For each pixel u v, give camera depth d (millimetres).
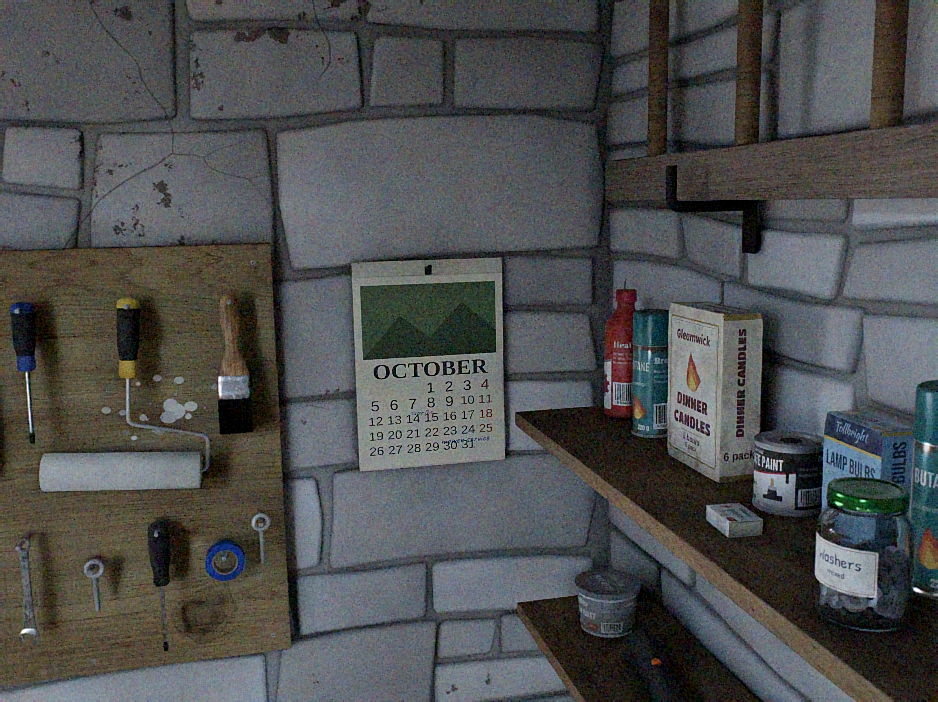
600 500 1740
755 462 994
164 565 1472
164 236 1479
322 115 1519
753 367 1068
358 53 1518
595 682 1260
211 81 1460
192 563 1540
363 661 1661
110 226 1459
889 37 807
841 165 872
